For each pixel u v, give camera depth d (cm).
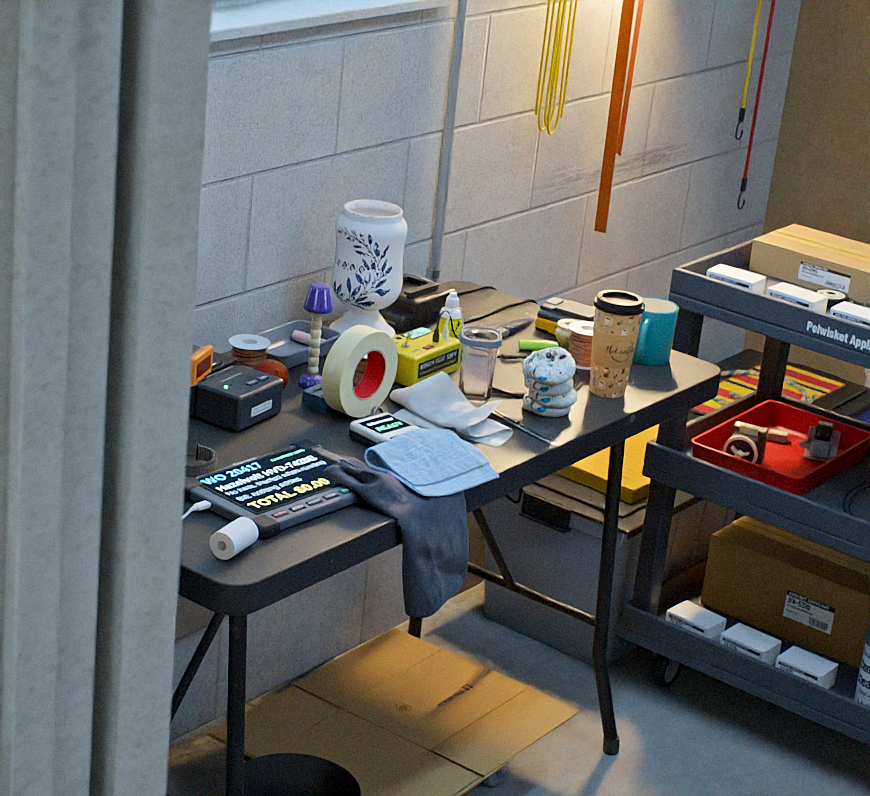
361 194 352.8
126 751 126.8
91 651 121.6
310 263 347.5
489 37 368.5
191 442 295.4
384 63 346.6
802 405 397.8
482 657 396.7
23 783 118.6
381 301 333.9
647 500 376.1
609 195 405.1
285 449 291.8
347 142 345.3
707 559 393.9
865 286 363.5
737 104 450.4
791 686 364.7
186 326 118.2
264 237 335.7
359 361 305.2
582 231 414.9
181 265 116.4
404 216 364.8
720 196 457.4
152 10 109.1
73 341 112.2
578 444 311.8
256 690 373.8
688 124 435.9
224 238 327.8
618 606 392.0
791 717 386.5
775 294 353.8
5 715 116.6
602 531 384.4
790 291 353.8
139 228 113.8
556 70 375.5
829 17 455.9
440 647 398.8
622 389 327.8
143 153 112.2
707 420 386.3
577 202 409.9
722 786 361.5
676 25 419.2
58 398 111.0
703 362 347.1
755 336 487.5
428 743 340.2
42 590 114.7
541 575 398.7
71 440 114.5
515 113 382.6
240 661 277.0
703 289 356.2
